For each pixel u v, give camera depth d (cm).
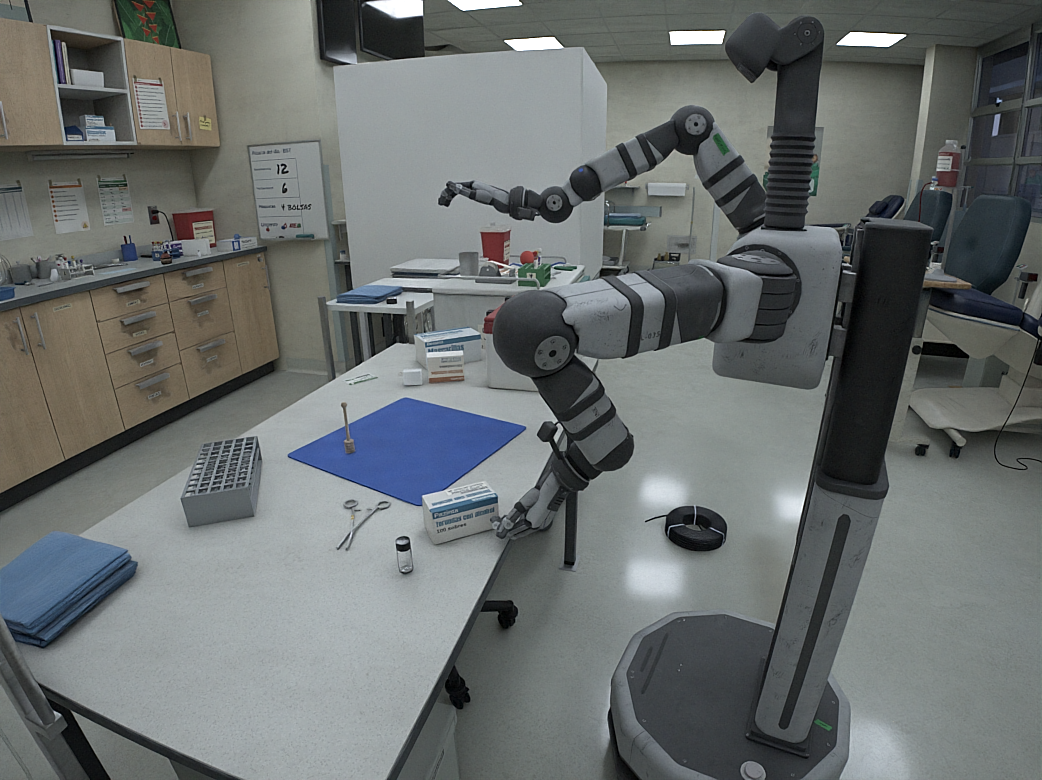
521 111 238.2
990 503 217.5
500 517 91.1
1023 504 215.0
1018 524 201.8
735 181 98.3
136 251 321.5
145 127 285.7
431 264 245.2
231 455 99.2
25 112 221.1
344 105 255.2
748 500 228.4
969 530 200.7
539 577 185.8
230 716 54.5
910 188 574.6
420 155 255.4
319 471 105.4
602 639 159.2
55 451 232.0
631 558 194.6
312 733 53.3
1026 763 109.9
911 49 536.5
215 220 365.3
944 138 531.5
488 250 213.2
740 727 104.6
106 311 252.9
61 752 56.3
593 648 156.0
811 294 71.5
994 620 155.3
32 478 227.2
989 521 205.4
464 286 181.0
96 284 244.0
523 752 125.2
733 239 734.6
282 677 59.9
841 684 139.3
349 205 272.3
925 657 145.0
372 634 66.7
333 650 64.1
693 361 403.9
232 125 337.5
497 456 111.2
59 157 263.8
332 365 204.7
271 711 55.5
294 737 52.7
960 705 128.4
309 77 313.6
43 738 54.3
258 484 99.8
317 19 302.3
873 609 165.1
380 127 255.1
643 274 61.7
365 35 342.6
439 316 185.4
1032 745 114.0
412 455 111.0
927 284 229.6
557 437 119.2
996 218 333.0
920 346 240.8
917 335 240.3
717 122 690.1
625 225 703.2
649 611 169.6
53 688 55.4
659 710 109.5
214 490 92.0
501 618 162.9
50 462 229.8
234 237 339.3
